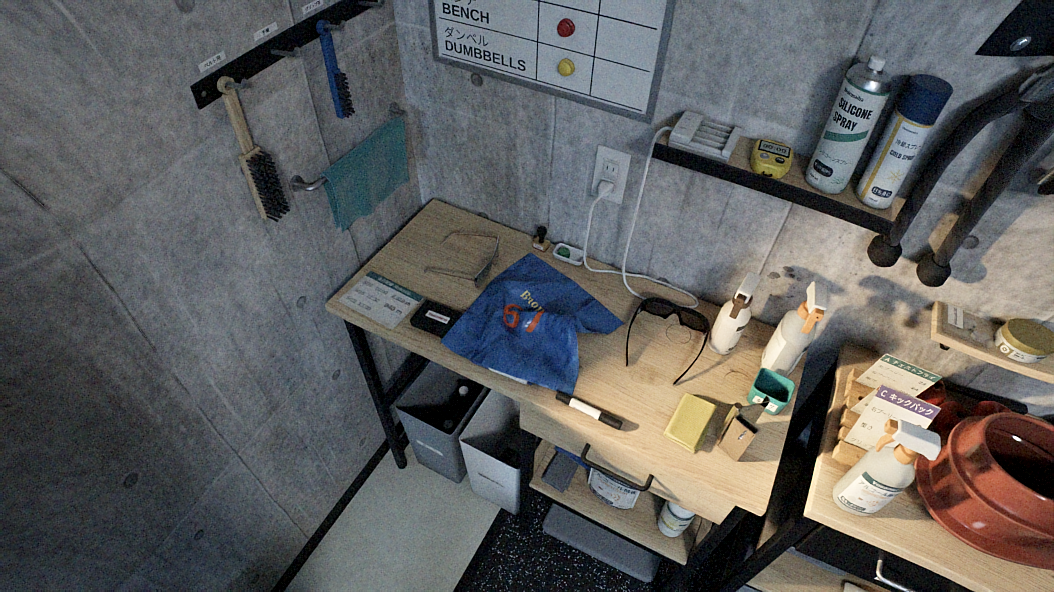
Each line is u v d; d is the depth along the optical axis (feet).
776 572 4.063
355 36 3.398
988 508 2.525
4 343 2.229
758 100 2.923
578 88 3.346
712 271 3.856
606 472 3.440
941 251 2.811
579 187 3.901
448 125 4.086
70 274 2.325
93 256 2.391
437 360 3.661
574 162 3.775
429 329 3.702
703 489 3.184
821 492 3.010
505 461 5.915
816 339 3.828
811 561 4.060
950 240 2.739
